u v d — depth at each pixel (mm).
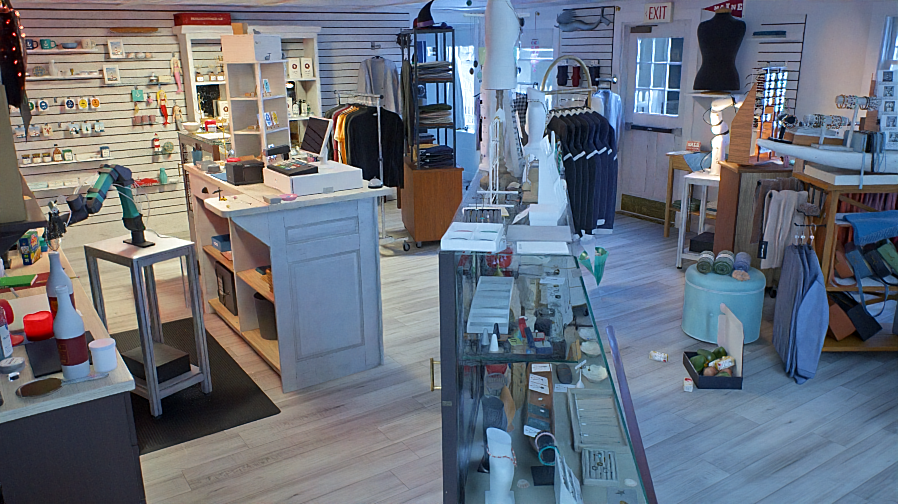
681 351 4403
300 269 3837
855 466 3198
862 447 3345
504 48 2734
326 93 8023
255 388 4008
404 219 7240
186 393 3961
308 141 4016
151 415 3729
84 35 6586
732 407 3725
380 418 3671
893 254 4107
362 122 6136
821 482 3087
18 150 6516
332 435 3519
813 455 3287
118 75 6739
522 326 2167
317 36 7816
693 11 6704
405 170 6920
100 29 6646
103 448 2125
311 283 3892
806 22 5860
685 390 3894
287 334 3880
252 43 4482
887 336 4279
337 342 4069
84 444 2092
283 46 7633
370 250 4052
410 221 6836
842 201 4598
